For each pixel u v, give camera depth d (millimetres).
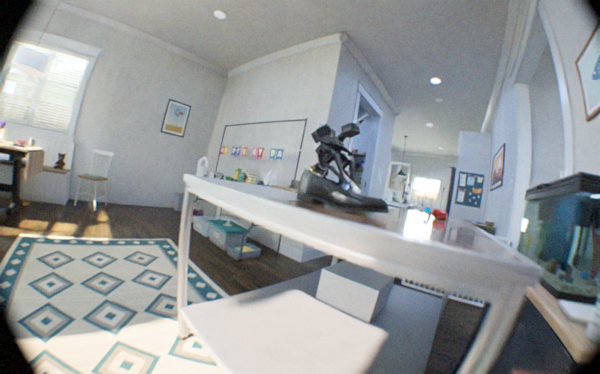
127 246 1620
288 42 2887
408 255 306
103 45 2101
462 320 1404
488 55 1929
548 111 1408
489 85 2511
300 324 959
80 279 876
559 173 1329
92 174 2432
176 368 647
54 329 438
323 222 407
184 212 844
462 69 2440
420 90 3453
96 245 1373
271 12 2230
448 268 266
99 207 2335
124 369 504
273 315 995
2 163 978
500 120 2437
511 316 197
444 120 4390
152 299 1069
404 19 1926
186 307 854
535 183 1503
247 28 2605
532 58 1129
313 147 2608
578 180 290
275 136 3028
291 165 2781
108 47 2182
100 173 2420
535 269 185
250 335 795
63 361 339
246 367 602
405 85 3442
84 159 2291
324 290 1244
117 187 2815
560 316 206
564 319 192
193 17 2314
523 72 1357
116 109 2594
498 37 1570
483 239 419
